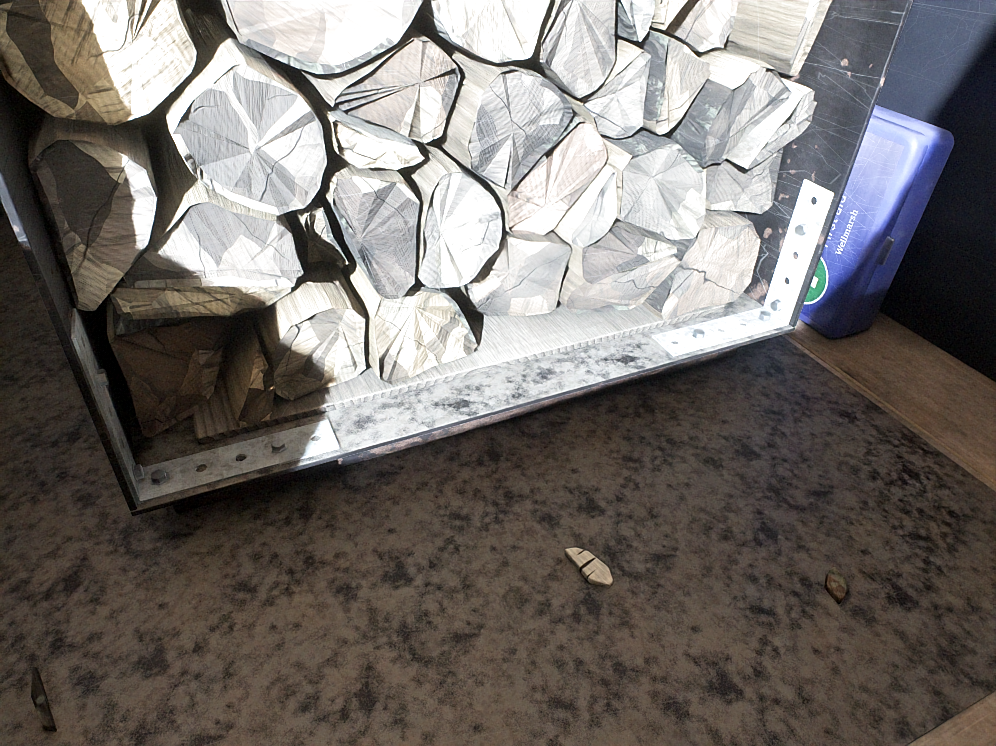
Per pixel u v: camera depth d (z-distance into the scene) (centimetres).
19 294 79.6
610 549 53.8
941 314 76.7
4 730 41.4
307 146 44.0
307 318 50.4
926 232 76.1
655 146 57.0
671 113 56.7
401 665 45.6
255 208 45.6
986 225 70.2
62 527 53.5
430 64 45.6
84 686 43.7
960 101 69.8
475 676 45.2
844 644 48.0
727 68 56.5
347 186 46.8
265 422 54.2
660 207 60.1
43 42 37.4
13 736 41.1
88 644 45.9
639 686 45.0
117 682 44.0
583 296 65.5
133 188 42.5
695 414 67.1
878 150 68.0
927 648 48.0
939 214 74.3
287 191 45.6
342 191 46.8
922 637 48.7
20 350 71.2
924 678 46.2
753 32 62.5
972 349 74.4
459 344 61.7
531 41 46.2
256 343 52.4
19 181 36.6
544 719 43.1
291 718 42.6
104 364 49.0
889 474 61.5
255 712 42.8
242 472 50.5
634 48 52.2
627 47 52.8
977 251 71.6
